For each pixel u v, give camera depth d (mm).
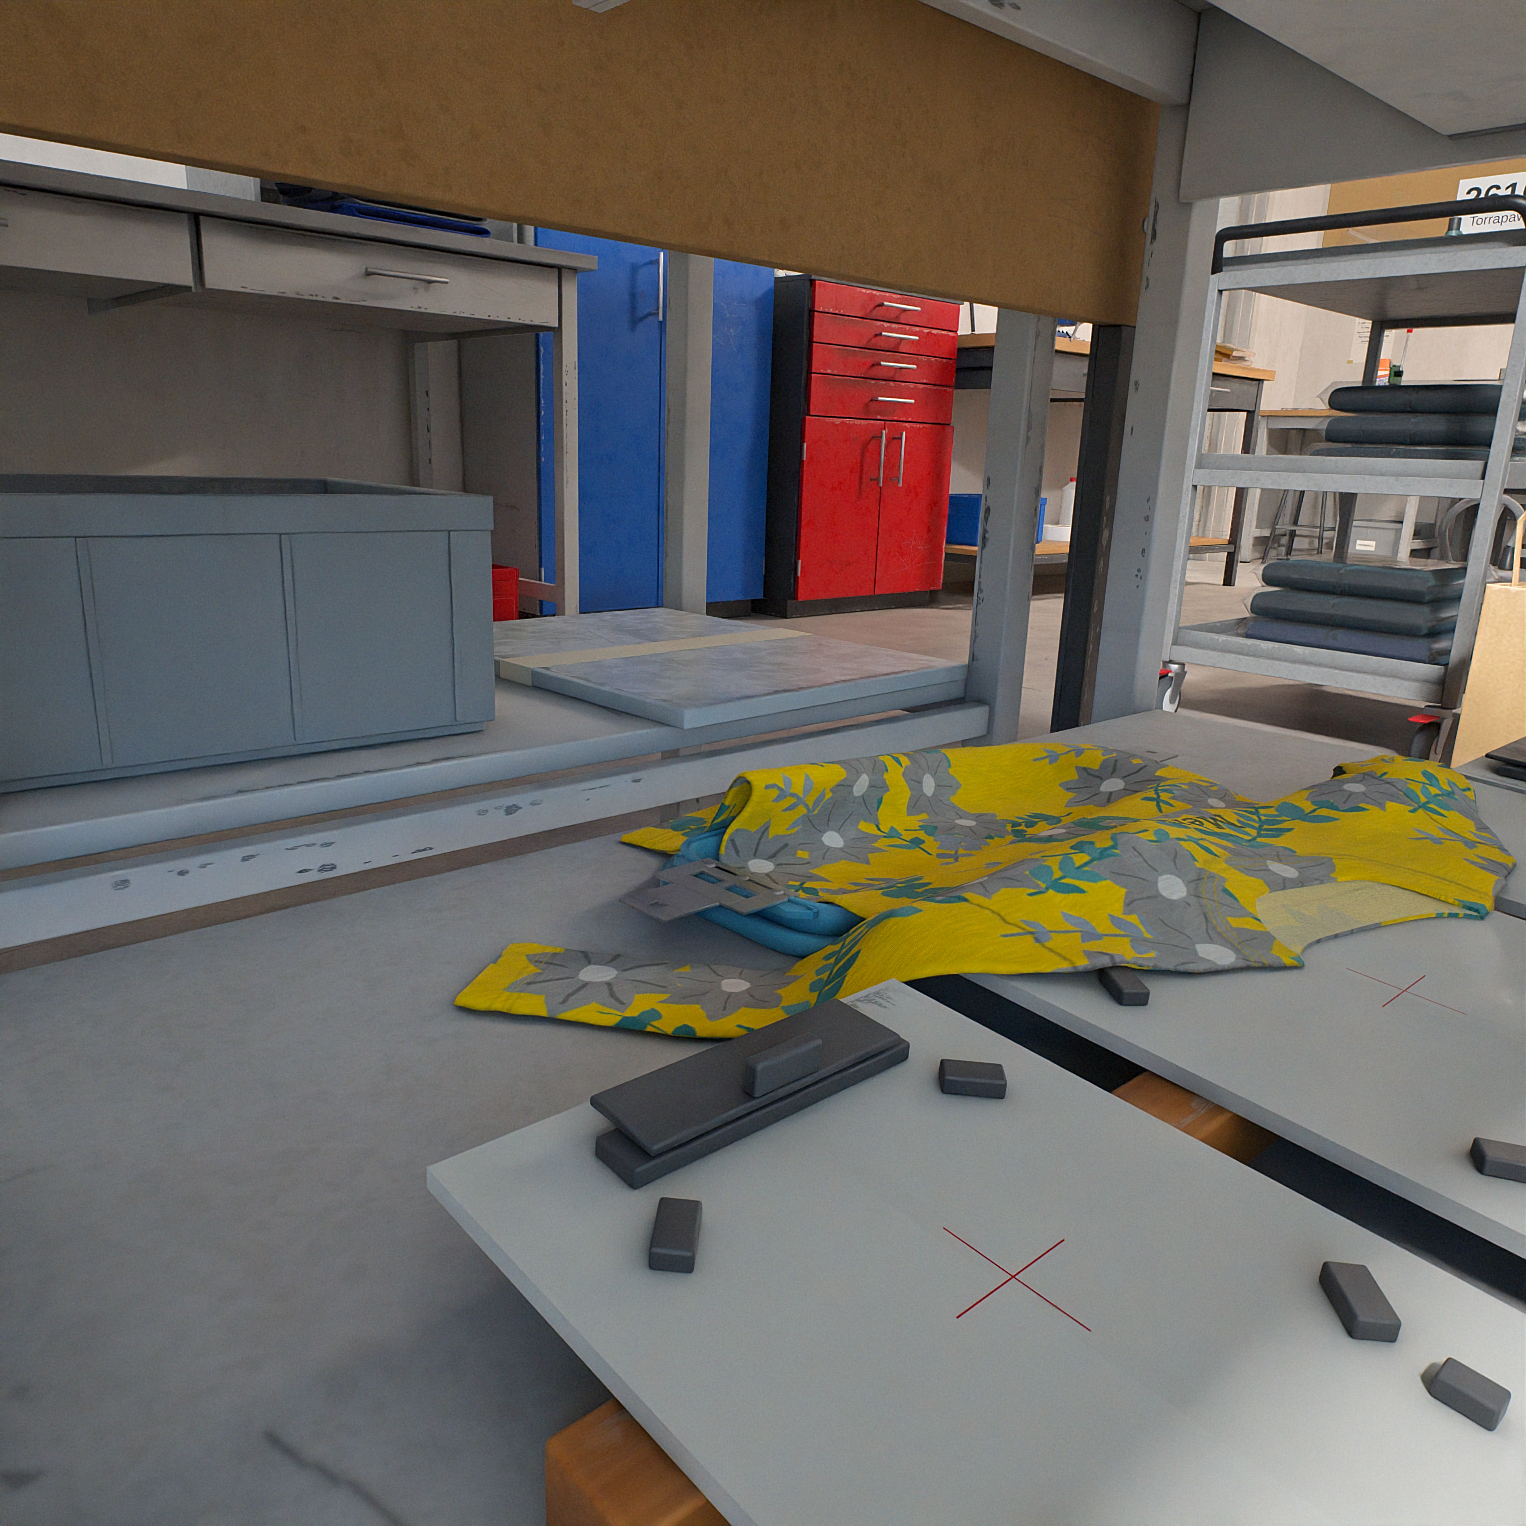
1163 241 922
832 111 731
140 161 2632
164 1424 252
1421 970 428
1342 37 587
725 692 950
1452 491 1921
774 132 705
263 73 513
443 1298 292
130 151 496
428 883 564
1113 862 459
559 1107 378
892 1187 287
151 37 483
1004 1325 246
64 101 468
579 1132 298
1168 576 996
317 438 3027
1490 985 420
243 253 2096
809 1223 272
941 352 3784
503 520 3181
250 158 517
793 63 703
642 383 3161
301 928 507
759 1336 238
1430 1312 259
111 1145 349
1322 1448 222
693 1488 211
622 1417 226
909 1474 210
